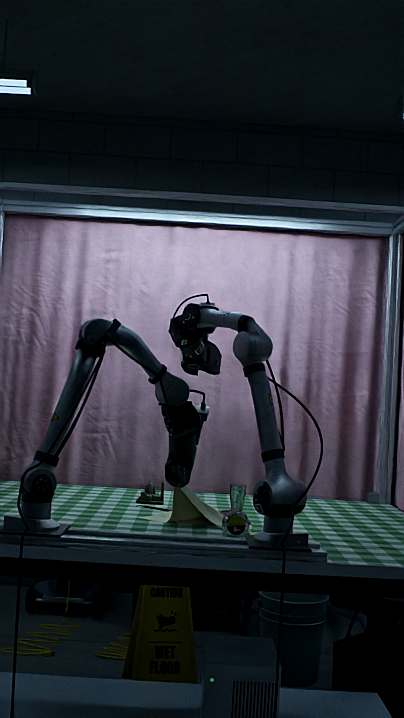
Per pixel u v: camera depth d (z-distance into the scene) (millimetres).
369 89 4145
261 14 3394
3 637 3677
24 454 2706
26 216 2745
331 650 3781
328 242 2757
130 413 2722
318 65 3886
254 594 4669
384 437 2675
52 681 2560
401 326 2713
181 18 3475
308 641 3276
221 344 2730
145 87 4310
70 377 1726
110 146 4763
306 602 3524
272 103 4438
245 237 2749
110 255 2742
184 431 1803
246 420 2723
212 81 4173
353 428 2738
